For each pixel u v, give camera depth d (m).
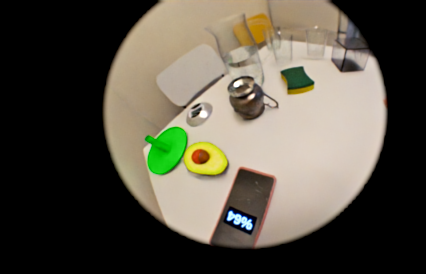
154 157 0.289
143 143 0.425
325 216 0.132
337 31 0.680
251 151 0.240
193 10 0.581
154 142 0.266
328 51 0.380
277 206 0.164
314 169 0.182
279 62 0.415
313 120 0.240
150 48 0.531
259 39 0.928
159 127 0.752
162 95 0.689
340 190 0.147
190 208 0.194
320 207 0.143
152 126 0.656
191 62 0.655
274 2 0.822
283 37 1.046
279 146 0.229
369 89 0.235
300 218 0.142
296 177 0.184
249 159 0.230
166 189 0.232
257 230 0.141
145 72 0.566
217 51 0.821
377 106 0.203
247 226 0.148
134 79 0.538
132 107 0.580
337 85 0.275
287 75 0.314
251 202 0.171
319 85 0.294
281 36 1.052
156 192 0.232
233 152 0.250
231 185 0.199
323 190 0.157
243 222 0.153
